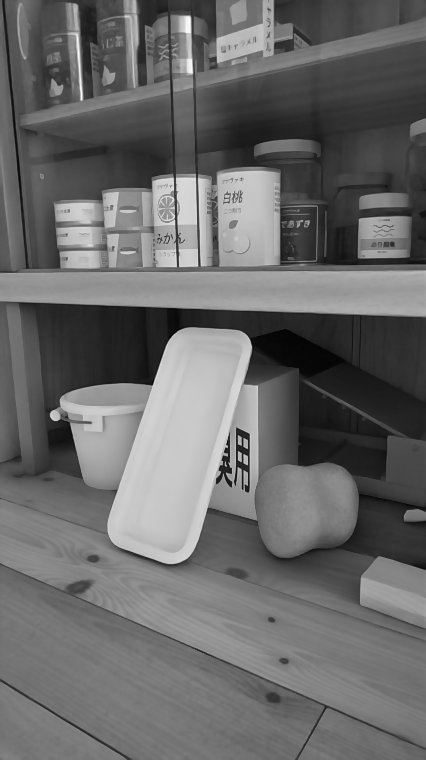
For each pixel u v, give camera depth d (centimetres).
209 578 56.0
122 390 87.0
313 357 83.7
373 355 90.7
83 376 102.3
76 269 71.4
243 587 54.3
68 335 98.3
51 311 94.7
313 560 58.8
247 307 57.1
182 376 69.4
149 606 51.7
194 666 44.0
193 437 65.1
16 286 76.0
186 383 68.7
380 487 71.7
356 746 36.5
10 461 90.0
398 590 48.5
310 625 48.5
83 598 53.1
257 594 53.1
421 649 45.3
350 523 57.6
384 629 47.8
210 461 59.8
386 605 49.4
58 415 78.6
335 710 39.6
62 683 42.5
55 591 54.4
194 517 58.2
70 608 51.6
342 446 89.8
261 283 55.7
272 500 58.3
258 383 65.0
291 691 41.5
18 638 47.7
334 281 51.5
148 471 66.1
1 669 44.1
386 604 49.4
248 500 67.9
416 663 43.8
